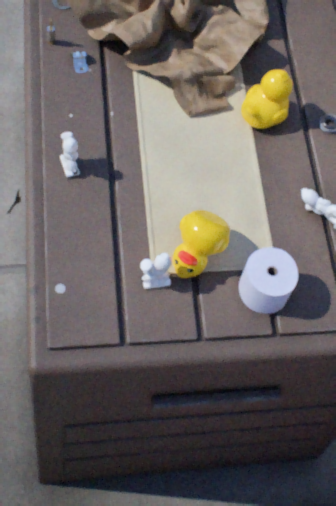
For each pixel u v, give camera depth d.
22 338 1.653
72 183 1.197
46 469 1.444
